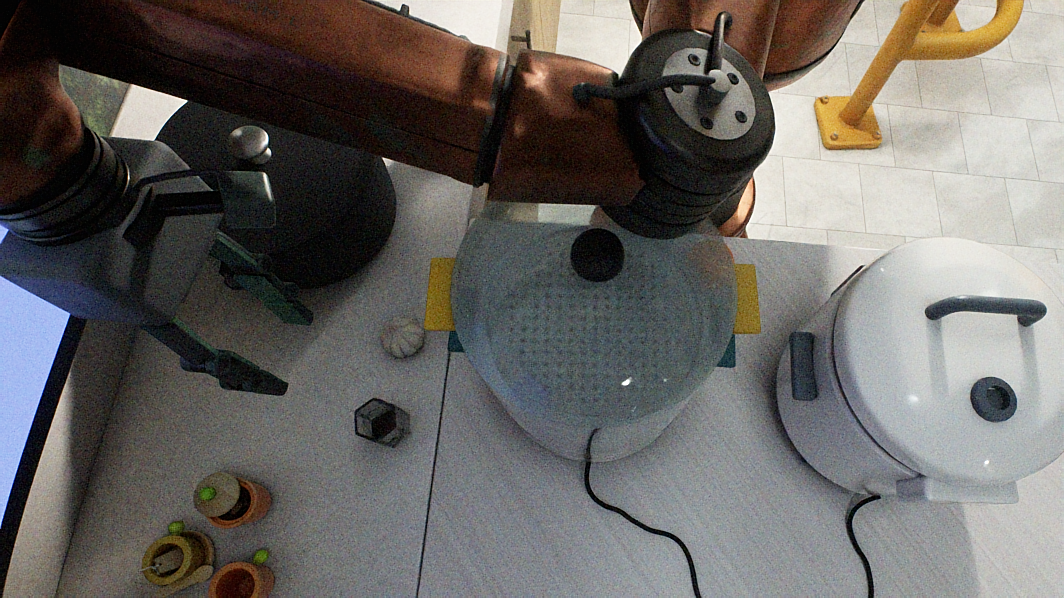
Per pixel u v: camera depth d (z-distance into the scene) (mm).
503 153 275
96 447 646
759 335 775
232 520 604
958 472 496
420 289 748
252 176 295
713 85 297
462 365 723
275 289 423
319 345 712
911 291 527
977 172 2058
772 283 801
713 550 683
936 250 553
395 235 768
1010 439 495
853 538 697
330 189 631
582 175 300
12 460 312
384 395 701
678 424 726
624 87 286
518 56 285
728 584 673
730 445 724
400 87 256
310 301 729
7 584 541
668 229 365
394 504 664
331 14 252
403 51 261
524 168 285
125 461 649
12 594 547
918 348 510
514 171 284
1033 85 2219
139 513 634
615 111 298
